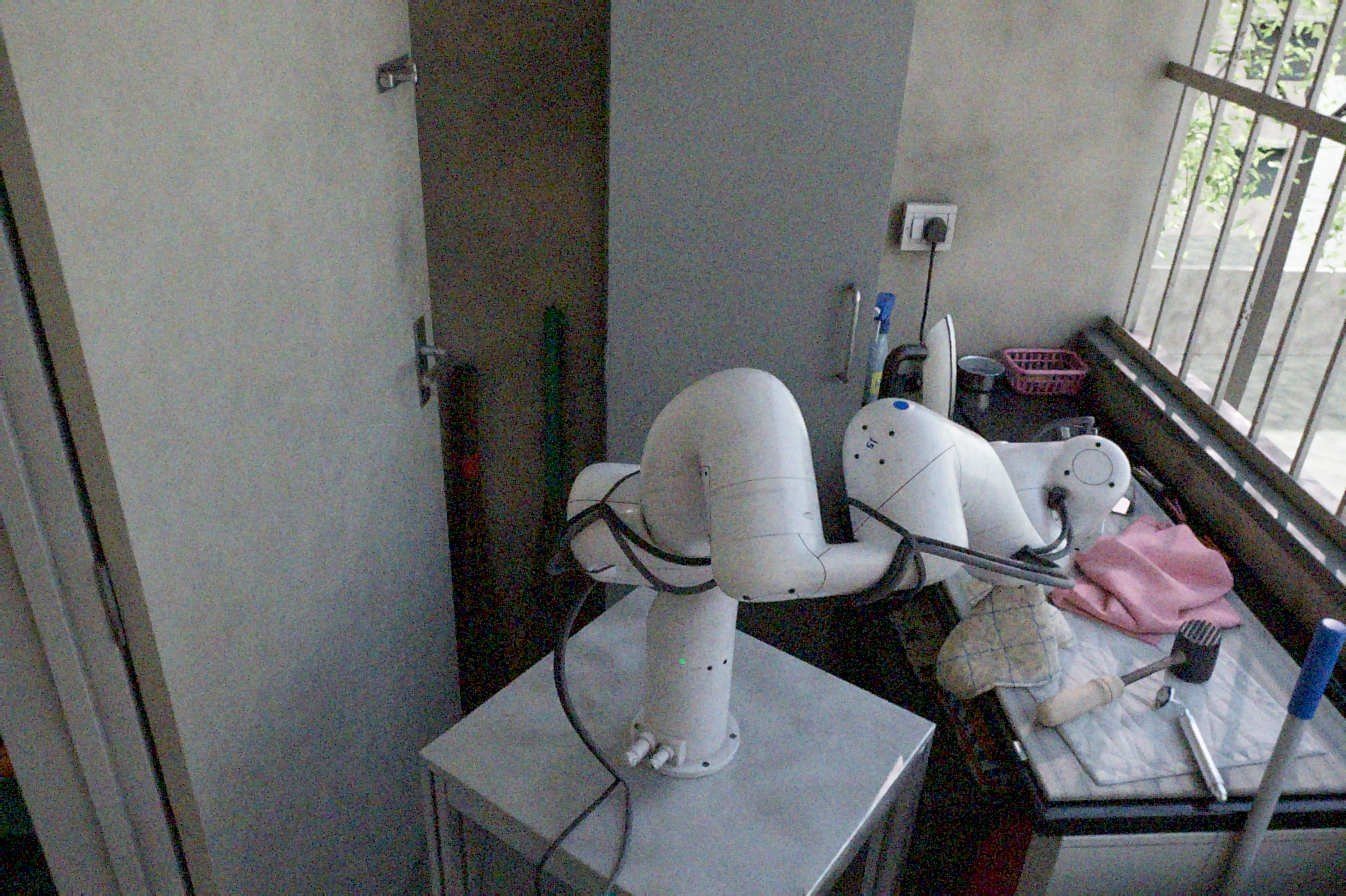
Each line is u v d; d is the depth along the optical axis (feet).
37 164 2.858
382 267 5.255
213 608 3.996
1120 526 5.454
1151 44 6.184
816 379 6.010
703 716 3.753
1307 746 4.099
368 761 5.762
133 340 3.348
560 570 3.620
